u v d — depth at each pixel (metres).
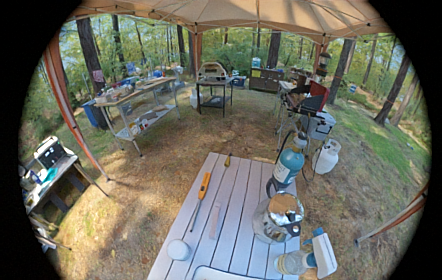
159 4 1.029
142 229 0.919
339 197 1.159
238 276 0.265
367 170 1.456
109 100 1.079
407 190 0.979
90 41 2.311
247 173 0.568
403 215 0.358
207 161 0.621
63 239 0.576
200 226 0.386
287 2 1.162
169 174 1.432
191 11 1.562
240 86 4.404
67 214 0.796
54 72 0.418
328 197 1.177
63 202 0.833
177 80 4.698
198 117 2.561
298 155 0.407
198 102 2.567
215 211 0.410
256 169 0.587
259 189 0.504
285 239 0.296
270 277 0.259
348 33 0.940
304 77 1.647
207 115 2.635
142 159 1.604
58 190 0.916
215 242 0.347
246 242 0.348
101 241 0.732
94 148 1.762
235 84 4.387
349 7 0.555
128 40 17.456
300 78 1.686
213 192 0.492
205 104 2.519
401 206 0.820
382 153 1.832
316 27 1.534
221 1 1.414
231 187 0.511
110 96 1.076
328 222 0.958
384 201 0.976
